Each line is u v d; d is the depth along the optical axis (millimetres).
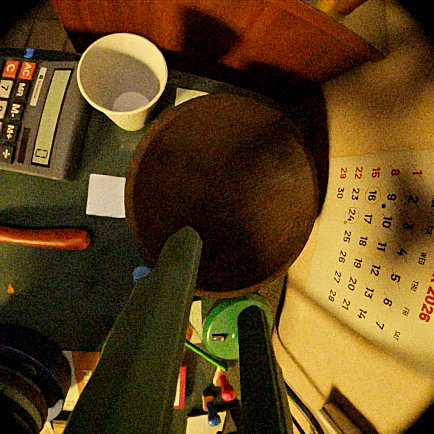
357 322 239
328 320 285
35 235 232
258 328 111
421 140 185
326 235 313
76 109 215
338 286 278
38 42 739
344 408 223
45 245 237
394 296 200
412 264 186
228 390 311
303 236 290
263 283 280
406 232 197
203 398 353
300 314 344
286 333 370
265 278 282
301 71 306
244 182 314
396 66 206
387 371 187
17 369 219
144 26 244
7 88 192
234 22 225
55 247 242
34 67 198
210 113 244
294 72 313
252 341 105
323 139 336
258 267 296
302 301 345
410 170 196
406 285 189
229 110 247
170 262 70
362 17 192
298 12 185
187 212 294
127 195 217
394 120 215
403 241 199
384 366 192
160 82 195
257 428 68
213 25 235
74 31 247
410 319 178
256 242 315
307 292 335
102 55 169
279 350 380
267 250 307
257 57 292
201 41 271
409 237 193
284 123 256
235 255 307
